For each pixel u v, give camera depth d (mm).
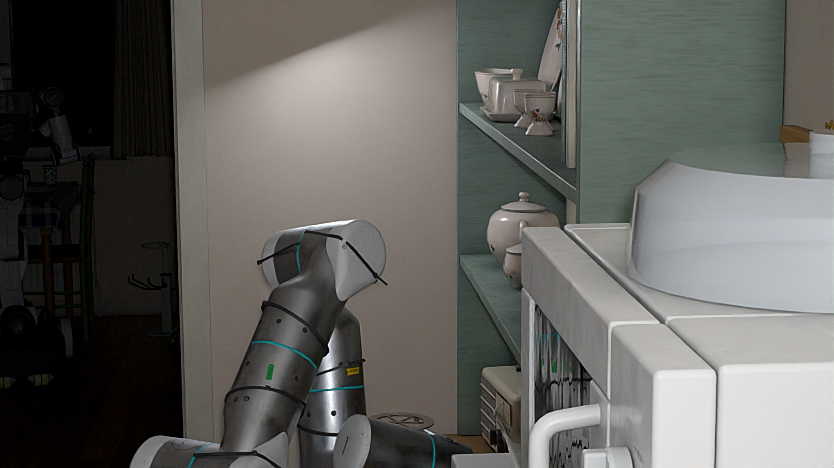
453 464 1493
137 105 8724
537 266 1102
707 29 1832
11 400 7161
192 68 3190
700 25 1831
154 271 8939
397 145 3250
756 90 1847
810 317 851
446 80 3237
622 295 924
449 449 2399
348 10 3201
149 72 8713
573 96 2092
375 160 3251
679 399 749
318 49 3209
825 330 820
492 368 3232
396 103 3237
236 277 3267
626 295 924
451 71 3235
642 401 773
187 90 3196
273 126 3226
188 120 3205
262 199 3246
